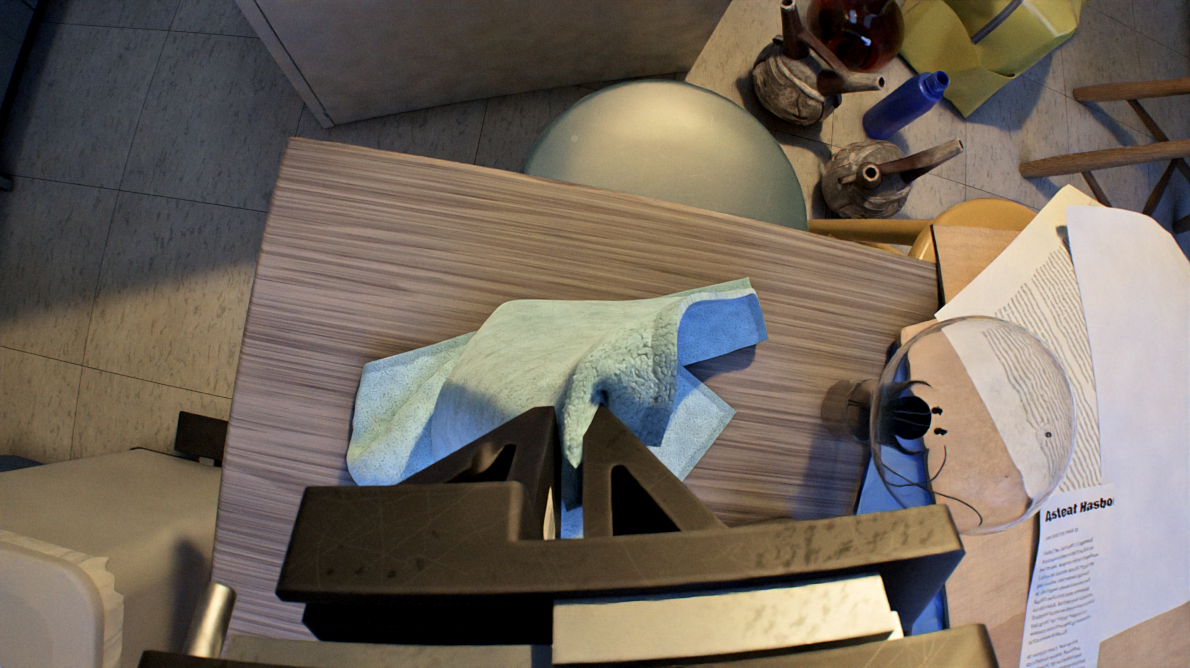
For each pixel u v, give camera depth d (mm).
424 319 299
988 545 317
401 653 76
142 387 950
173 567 553
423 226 303
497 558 77
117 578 457
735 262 321
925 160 957
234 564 278
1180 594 336
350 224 298
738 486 313
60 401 925
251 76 1013
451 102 1043
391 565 77
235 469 282
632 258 315
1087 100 1218
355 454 279
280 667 67
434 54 871
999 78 1031
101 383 939
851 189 1008
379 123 1037
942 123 1182
